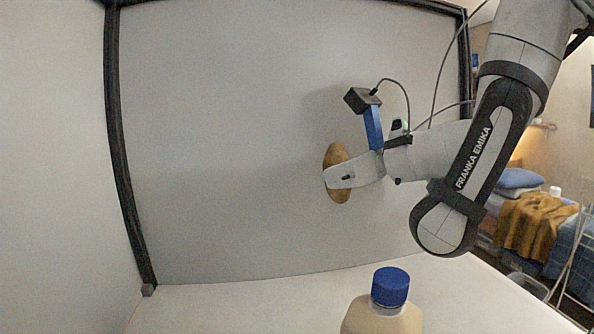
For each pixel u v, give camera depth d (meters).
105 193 0.458
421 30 0.571
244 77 0.532
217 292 0.595
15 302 0.171
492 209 1.712
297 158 0.596
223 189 0.582
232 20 0.496
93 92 0.412
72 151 0.350
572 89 1.360
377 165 0.445
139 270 0.560
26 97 0.227
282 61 0.538
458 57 0.607
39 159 0.264
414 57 0.586
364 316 0.245
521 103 0.194
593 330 0.159
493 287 0.503
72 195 0.345
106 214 0.453
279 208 0.617
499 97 0.210
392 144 0.390
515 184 1.618
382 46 0.566
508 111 0.207
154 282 0.594
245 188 0.591
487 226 1.739
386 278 0.240
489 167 0.231
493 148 0.224
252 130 0.563
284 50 0.532
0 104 0.178
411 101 0.612
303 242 0.650
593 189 1.245
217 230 0.603
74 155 0.356
